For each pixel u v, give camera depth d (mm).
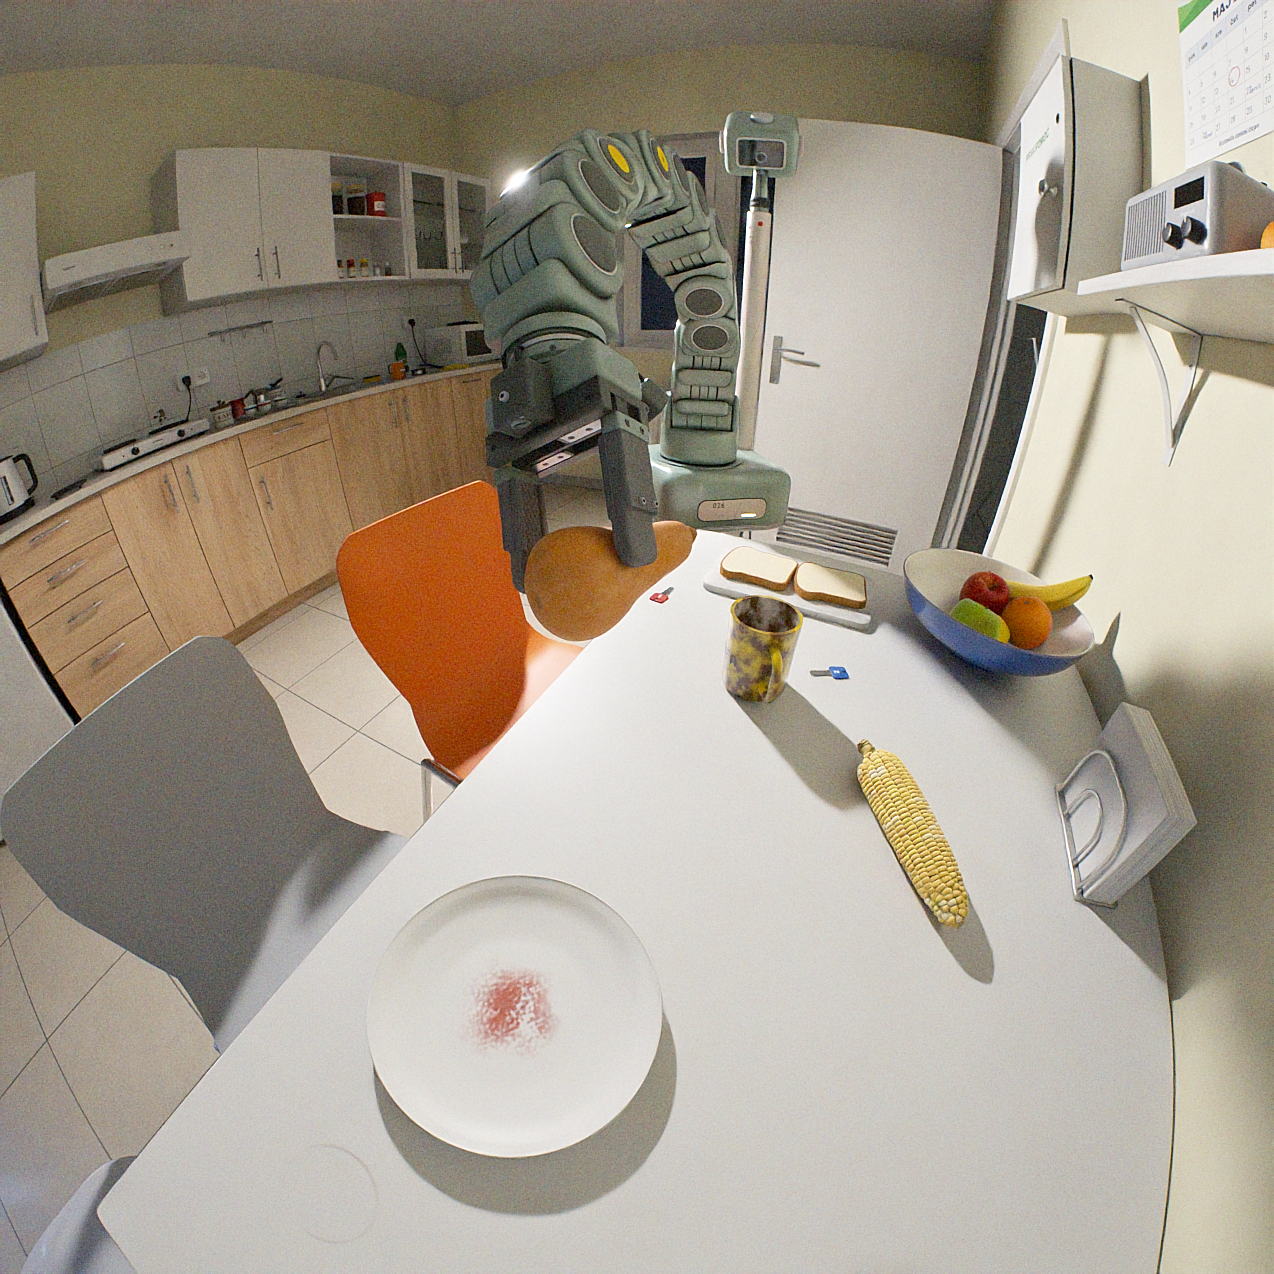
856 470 2005
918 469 1880
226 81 959
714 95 1672
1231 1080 112
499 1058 259
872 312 1611
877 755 428
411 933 316
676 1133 227
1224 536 303
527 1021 281
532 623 2011
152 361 1450
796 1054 264
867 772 426
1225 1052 134
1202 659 329
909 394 1730
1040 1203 139
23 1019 528
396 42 1218
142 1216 107
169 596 1498
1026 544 924
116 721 405
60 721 1111
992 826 399
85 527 1125
